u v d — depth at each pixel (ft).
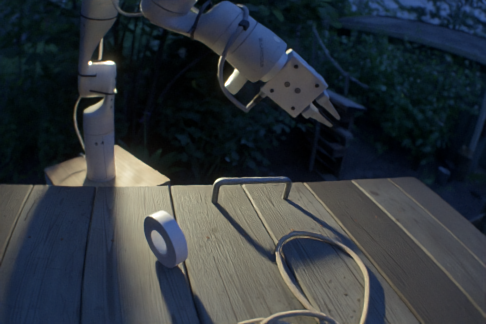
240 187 1.837
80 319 0.788
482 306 0.990
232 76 1.385
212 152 7.202
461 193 10.422
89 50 1.757
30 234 1.028
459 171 11.627
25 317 0.648
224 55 1.120
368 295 1.092
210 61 7.332
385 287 1.178
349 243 1.476
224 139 7.621
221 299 1.028
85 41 1.674
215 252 1.270
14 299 0.687
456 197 9.905
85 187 1.495
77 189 1.457
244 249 1.324
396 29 16.662
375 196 2.026
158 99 7.135
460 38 13.507
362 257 1.376
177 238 1.036
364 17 23.811
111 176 2.453
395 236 1.582
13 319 0.607
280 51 1.147
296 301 1.072
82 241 1.119
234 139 7.397
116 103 6.516
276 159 9.863
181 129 9.024
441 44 12.369
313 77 1.236
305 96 1.296
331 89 16.607
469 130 11.995
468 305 1.018
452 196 9.930
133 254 1.144
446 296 1.101
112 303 0.880
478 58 10.108
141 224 1.337
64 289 0.851
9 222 1.031
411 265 1.337
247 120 7.747
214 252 1.268
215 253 1.264
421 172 11.750
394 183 2.318
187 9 1.078
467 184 11.501
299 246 1.403
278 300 1.067
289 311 0.969
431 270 1.299
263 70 1.167
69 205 1.313
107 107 2.114
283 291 1.116
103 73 1.983
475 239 1.626
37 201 1.251
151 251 1.189
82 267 0.996
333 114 1.390
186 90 7.871
